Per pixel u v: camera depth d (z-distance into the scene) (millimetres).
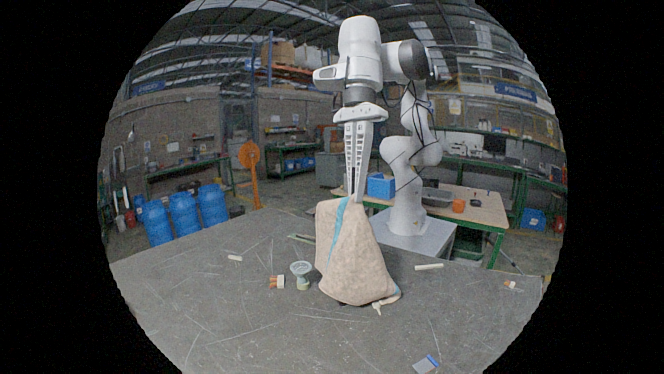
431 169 3582
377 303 404
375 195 1306
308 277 516
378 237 820
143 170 2969
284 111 5760
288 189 4611
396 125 8453
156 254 538
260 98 5046
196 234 721
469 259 1082
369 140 366
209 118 4063
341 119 387
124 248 1744
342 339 324
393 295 410
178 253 573
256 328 340
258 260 585
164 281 417
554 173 1646
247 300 418
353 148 382
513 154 2503
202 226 2757
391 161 794
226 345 280
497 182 2813
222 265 544
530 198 2388
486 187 2970
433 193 1287
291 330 344
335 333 339
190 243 648
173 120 3360
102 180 1674
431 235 799
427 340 291
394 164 789
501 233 827
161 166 3300
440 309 364
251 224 831
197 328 300
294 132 6204
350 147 397
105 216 1893
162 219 1901
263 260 586
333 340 322
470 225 943
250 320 359
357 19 314
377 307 394
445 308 363
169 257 539
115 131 2081
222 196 2595
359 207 389
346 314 389
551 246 1410
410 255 588
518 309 260
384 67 388
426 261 548
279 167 5397
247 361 254
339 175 4263
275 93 5378
